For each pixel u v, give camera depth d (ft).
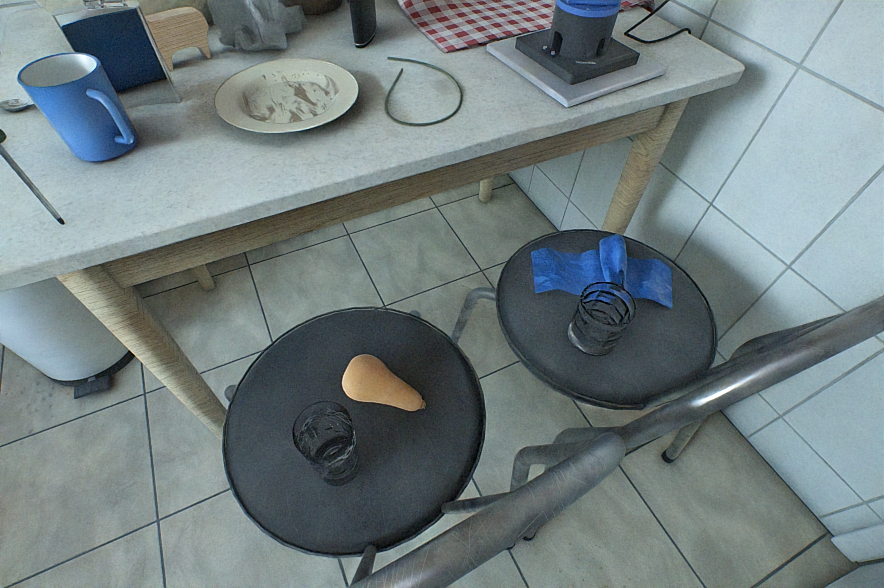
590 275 2.677
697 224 3.480
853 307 2.687
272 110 2.078
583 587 3.084
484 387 3.971
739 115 2.912
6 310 3.079
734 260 3.293
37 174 1.791
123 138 1.770
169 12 2.189
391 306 4.480
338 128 2.032
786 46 2.549
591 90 2.214
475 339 4.270
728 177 3.125
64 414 3.736
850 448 2.987
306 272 4.720
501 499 0.914
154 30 2.150
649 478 3.533
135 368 4.005
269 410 2.158
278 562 3.132
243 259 4.809
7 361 4.017
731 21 2.765
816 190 2.656
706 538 3.285
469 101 2.196
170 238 1.664
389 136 2.003
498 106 2.174
